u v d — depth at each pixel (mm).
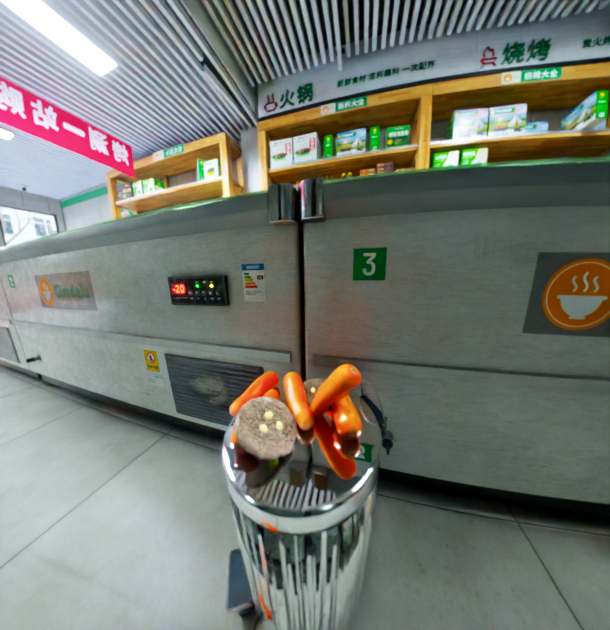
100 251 593
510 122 1559
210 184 2523
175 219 450
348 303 410
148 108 2010
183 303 521
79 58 1372
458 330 362
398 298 380
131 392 711
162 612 285
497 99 1688
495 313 338
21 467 521
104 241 560
